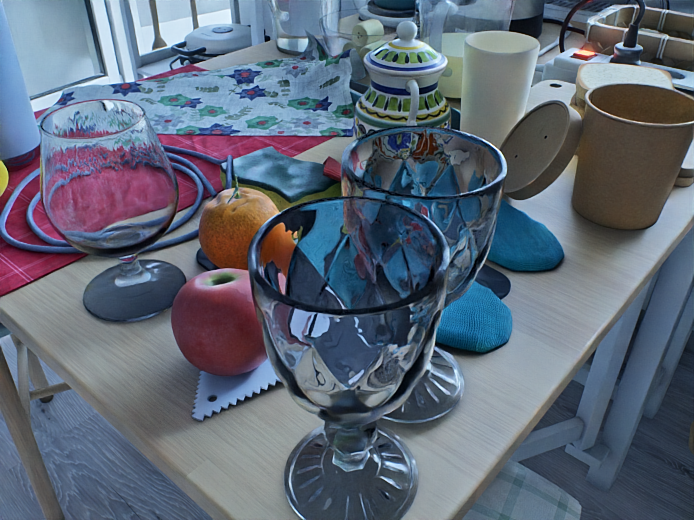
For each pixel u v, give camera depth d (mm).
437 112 626
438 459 373
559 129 574
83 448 1288
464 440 384
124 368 433
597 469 1135
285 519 341
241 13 2064
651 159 527
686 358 1505
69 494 1202
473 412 402
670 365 1259
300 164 619
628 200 554
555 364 436
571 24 1120
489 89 633
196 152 689
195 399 410
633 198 552
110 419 411
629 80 690
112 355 443
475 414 400
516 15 959
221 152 702
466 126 674
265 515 343
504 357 442
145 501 1190
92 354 444
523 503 672
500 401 409
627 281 513
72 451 1282
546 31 1084
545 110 608
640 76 700
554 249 536
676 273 918
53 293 500
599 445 1150
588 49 890
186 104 806
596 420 1092
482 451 377
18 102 632
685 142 524
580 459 1151
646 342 1001
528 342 454
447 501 350
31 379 1329
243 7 2045
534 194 583
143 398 411
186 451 377
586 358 460
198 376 427
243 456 375
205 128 751
